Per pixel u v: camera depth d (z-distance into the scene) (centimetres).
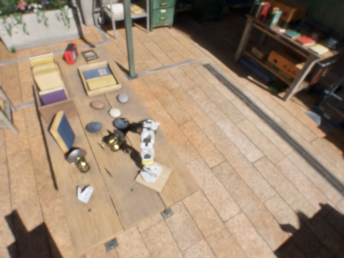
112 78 146.4
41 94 106.1
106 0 348.8
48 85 120.6
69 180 98.3
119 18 320.8
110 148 112.6
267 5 251.1
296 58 284.9
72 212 89.0
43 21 286.9
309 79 279.8
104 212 90.4
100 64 158.0
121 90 144.6
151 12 342.4
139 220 89.8
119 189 98.0
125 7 205.0
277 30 250.2
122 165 106.5
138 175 102.7
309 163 212.8
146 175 101.2
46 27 294.6
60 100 114.6
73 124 120.8
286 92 268.2
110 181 100.2
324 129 248.2
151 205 94.6
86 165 99.8
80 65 159.4
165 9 349.6
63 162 104.2
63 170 101.3
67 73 151.5
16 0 278.1
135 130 122.5
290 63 256.7
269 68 286.2
